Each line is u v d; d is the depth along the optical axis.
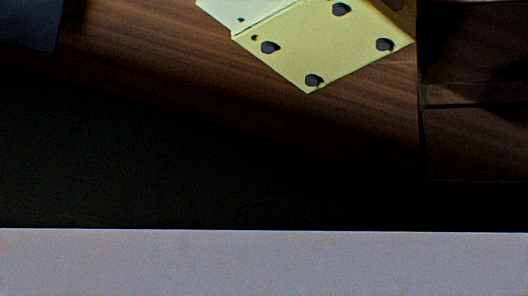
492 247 0.114
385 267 0.111
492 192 0.948
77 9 0.807
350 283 0.108
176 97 0.874
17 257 0.112
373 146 0.909
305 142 0.909
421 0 0.786
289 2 0.732
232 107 0.880
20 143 0.831
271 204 0.883
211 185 0.872
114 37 0.827
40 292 0.106
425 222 0.928
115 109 0.873
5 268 0.110
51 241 0.115
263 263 0.111
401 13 0.750
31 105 0.848
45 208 0.814
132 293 0.106
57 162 0.834
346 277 0.109
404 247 0.114
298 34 0.749
